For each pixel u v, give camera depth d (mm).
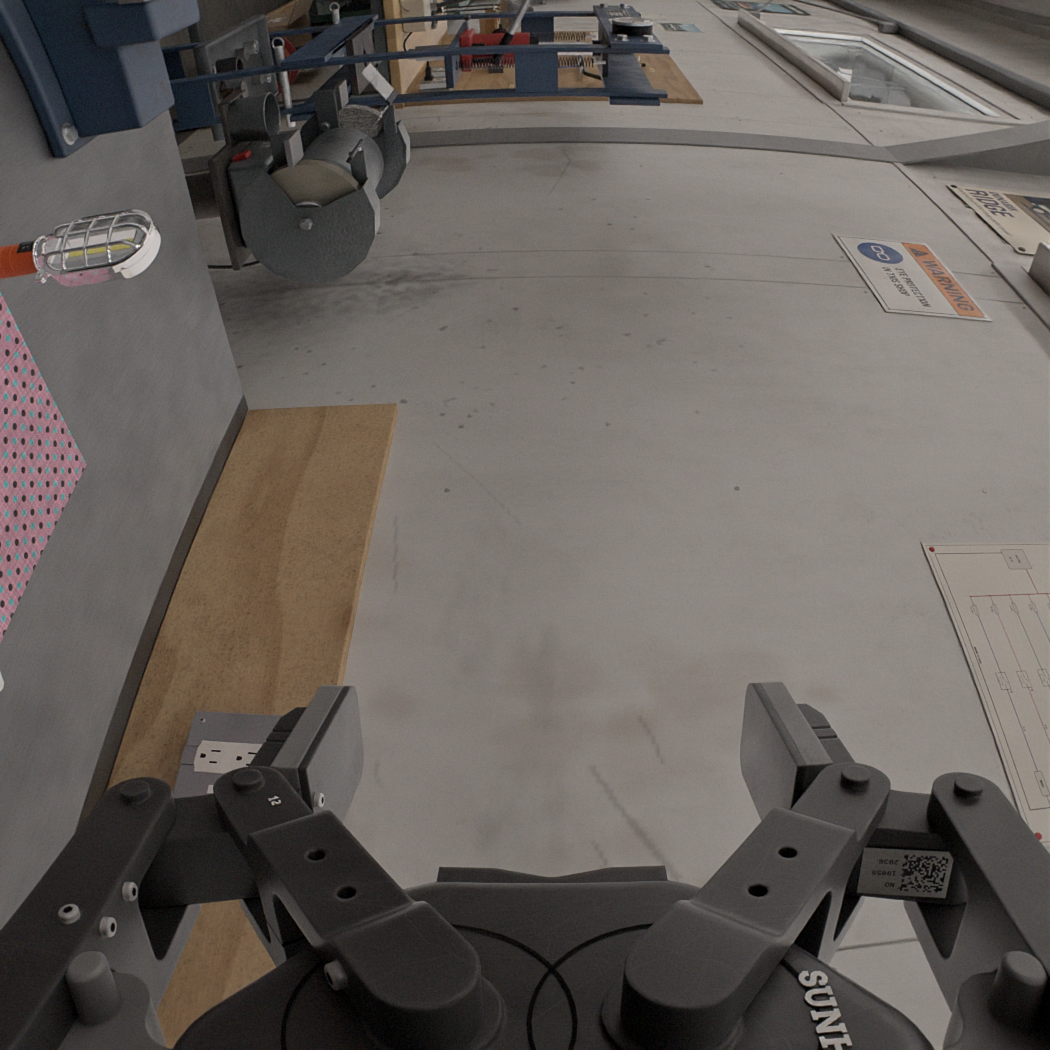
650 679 833
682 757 766
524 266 1499
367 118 1366
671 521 997
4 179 547
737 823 712
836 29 3894
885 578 920
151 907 111
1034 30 3996
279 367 1275
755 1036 69
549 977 80
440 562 958
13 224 563
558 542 976
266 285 1496
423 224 1667
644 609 900
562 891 95
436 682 837
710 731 786
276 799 114
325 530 978
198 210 1292
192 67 2523
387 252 1570
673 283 1442
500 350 1283
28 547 611
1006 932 81
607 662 850
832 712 793
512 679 838
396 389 1214
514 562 955
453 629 887
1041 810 688
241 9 2902
